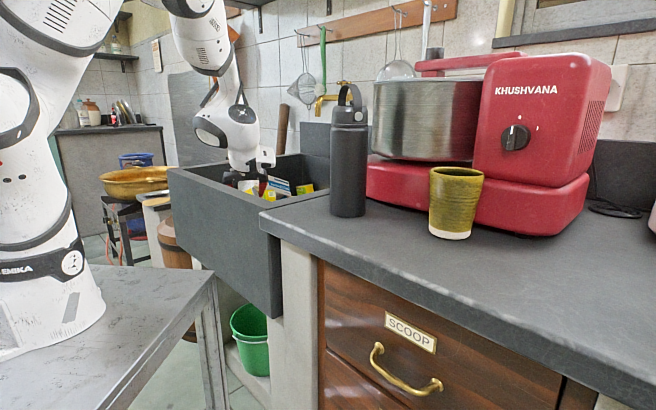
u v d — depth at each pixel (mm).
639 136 708
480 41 898
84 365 457
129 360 466
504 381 424
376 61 1152
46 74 471
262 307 810
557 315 350
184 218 1094
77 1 428
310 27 1324
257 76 1688
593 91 488
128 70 3108
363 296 585
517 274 434
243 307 1259
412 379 539
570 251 502
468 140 633
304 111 1479
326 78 1341
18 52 441
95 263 2232
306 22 1360
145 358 484
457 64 642
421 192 634
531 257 483
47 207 473
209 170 1204
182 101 2434
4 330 480
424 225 609
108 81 3021
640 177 704
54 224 479
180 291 638
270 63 1588
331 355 692
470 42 917
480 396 454
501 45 848
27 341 480
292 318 755
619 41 702
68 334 509
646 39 673
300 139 1504
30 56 441
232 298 1322
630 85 703
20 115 388
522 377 406
